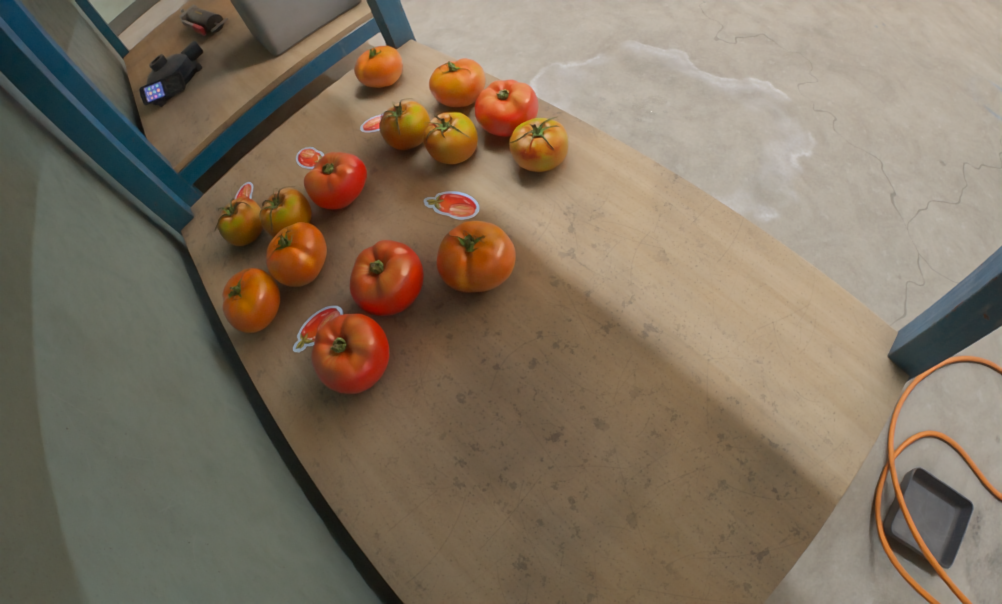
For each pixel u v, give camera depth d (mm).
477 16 1064
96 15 1091
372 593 378
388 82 667
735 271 441
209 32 1068
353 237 559
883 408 345
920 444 454
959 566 361
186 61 919
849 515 446
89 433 220
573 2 1021
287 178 642
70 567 137
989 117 645
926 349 312
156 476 255
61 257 312
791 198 662
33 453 163
